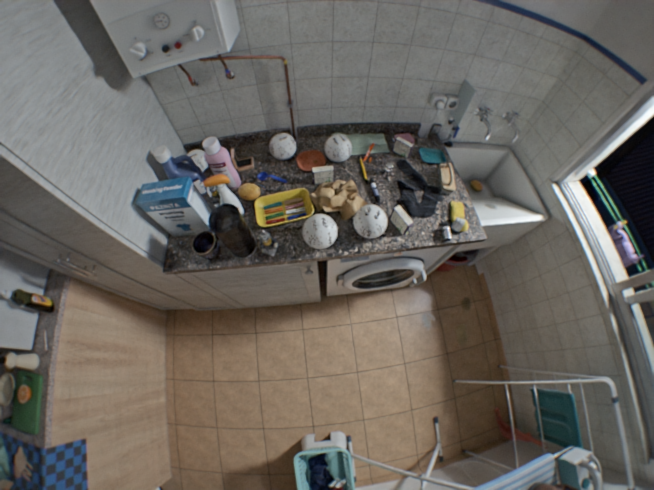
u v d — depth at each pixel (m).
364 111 0.993
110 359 0.932
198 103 0.828
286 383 1.410
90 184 0.464
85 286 0.864
